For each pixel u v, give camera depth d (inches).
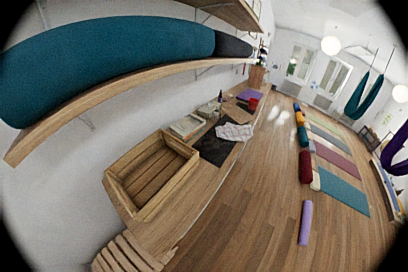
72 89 4.22
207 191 17.86
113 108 15.61
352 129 103.67
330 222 28.36
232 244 31.83
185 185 18.52
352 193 34.86
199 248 30.84
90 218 15.47
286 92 169.54
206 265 25.60
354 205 28.31
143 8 9.99
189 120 28.53
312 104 146.41
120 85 6.92
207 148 24.98
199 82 33.46
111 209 21.50
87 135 12.85
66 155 10.01
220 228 37.18
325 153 66.08
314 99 137.82
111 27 4.10
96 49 4.15
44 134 2.90
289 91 161.51
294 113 115.07
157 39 7.48
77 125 10.85
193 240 33.23
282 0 40.80
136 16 5.37
